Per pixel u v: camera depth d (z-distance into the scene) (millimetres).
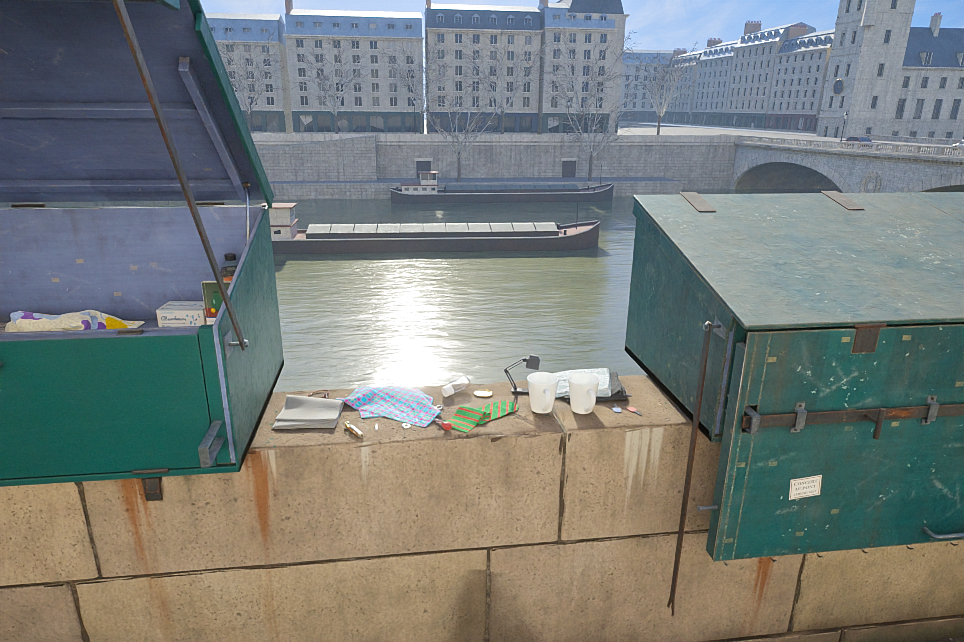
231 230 1966
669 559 1928
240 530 1700
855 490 1665
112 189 1827
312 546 1746
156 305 2010
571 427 1756
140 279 1978
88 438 1444
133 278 1974
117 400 1424
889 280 1674
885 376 1560
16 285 1935
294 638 1839
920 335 1534
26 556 1641
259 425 1749
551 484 1785
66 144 1650
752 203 2096
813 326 1484
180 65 1386
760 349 1488
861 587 2073
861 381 1555
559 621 1950
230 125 1627
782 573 2008
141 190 1843
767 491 1627
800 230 1926
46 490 1590
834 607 2086
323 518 1721
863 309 1541
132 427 1450
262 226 1875
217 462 1506
